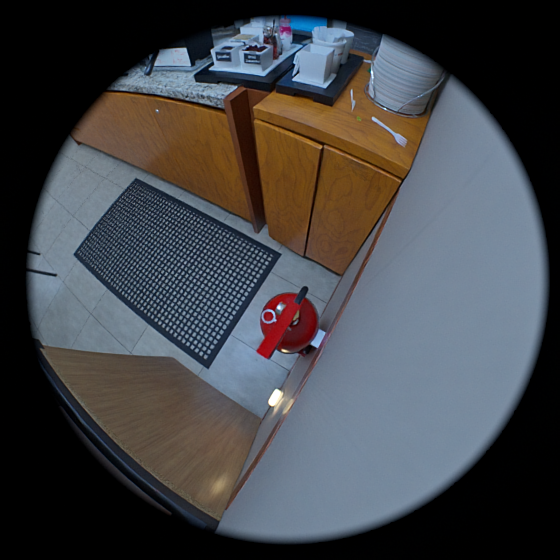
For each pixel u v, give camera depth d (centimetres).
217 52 61.7
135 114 97.4
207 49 75.5
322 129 60.3
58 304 133.6
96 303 134.7
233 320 132.1
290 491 15.3
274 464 26.4
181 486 36.8
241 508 25.7
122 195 163.5
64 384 39.4
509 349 5.4
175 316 132.3
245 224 154.3
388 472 7.4
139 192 164.5
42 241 151.8
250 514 20.0
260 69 65.2
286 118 62.3
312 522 9.3
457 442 5.4
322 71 59.2
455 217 14.4
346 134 59.8
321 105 64.6
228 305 134.9
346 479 9.8
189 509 31.2
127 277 140.4
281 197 98.4
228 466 54.9
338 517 7.9
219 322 132.4
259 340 129.3
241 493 33.6
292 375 90.3
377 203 72.6
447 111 35.0
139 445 41.1
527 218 6.6
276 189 95.4
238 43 63.6
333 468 11.9
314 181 77.7
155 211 157.4
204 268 143.5
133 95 83.6
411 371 10.7
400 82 54.9
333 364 29.8
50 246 149.9
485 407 5.1
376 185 66.4
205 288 139.2
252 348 127.8
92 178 173.3
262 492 22.3
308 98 66.0
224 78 66.8
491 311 7.1
